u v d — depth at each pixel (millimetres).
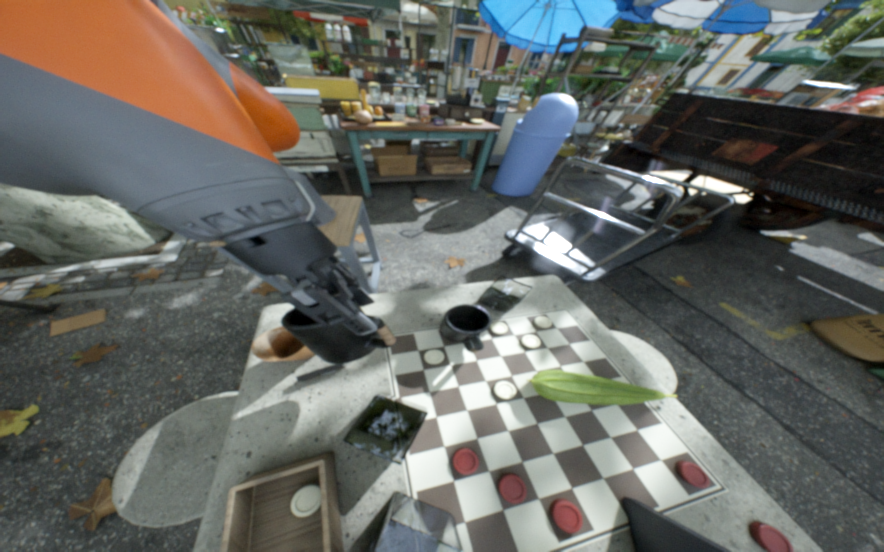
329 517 258
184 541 649
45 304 1172
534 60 6894
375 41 3052
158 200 135
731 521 300
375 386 393
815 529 747
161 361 1001
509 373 424
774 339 1299
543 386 368
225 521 248
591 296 1455
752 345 1259
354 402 373
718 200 1541
